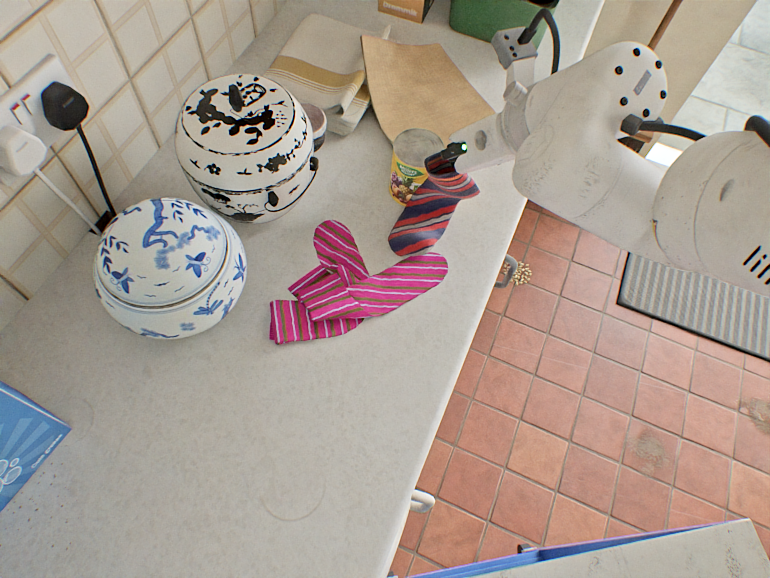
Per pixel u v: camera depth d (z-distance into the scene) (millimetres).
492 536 1492
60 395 703
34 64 629
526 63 553
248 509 652
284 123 711
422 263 826
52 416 642
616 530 1517
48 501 644
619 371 1744
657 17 1552
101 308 764
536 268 1909
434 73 1020
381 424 709
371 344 762
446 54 1050
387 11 1099
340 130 926
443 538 1482
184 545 630
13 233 694
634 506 1550
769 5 2725
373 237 846
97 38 698
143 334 674
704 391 1727
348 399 723
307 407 714
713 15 1489
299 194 790
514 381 1708
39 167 692
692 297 1882
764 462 1631
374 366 746
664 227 315
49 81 645
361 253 831
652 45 1583
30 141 626
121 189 855
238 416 704
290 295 791
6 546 619
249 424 700
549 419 1655
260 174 703
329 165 909
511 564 1263
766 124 270
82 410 696
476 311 796
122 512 643
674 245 314
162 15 791
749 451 1644
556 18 1129
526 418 1653
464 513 1515
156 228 642
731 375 1759
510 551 1476
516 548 1481
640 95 434
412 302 796
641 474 1595
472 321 788
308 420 706
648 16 1559
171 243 635
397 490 672
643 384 1726
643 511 1545
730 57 2516
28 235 717
